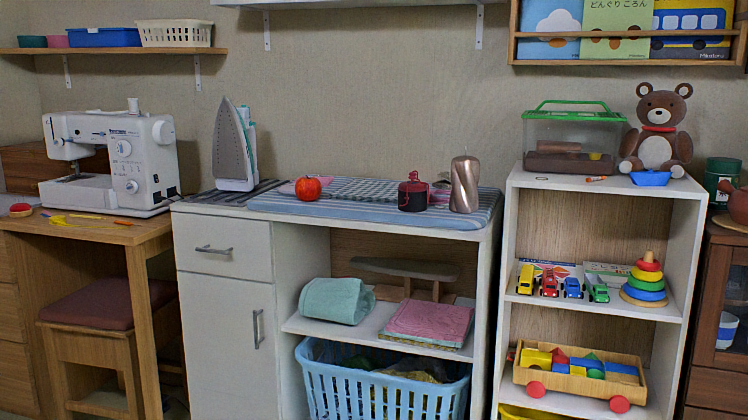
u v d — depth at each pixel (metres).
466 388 1.577
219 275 1.521
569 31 1.385
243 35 1.754
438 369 1.634
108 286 1.795
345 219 1.351
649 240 1.490
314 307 1.511
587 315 1.593
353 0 1.431
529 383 1.430
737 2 1.310
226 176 1.569
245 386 1.571
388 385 1.454
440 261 1.701
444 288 1.718
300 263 1.606
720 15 1.315
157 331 1.719
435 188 1.567
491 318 1.551
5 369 1.762
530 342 1.578
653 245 1.490
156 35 1.682
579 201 1.523
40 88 2.069
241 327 1.524
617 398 1.363
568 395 1.449
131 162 1.585
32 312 1.723
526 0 1.449
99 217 1.615
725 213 1.315
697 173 1.442
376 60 1.638
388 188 1.524
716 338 1.207
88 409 1.694
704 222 1.183
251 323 1.509
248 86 1.793
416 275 1.622
